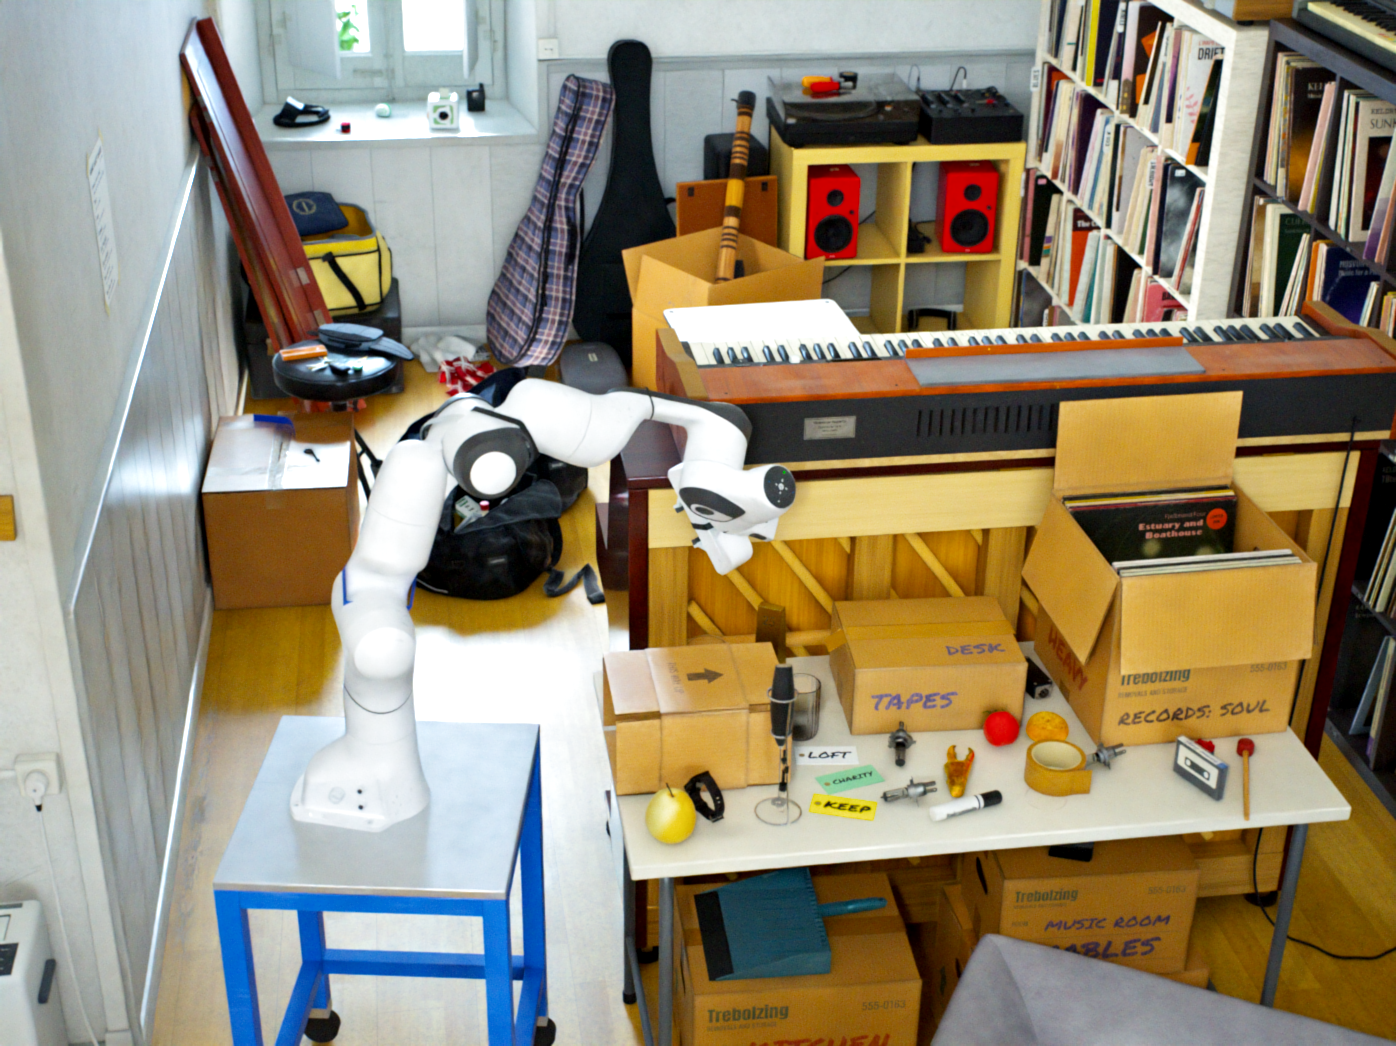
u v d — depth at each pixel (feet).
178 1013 12.105
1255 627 10.308
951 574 11.721
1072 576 10.625
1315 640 10.566
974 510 11.323
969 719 10.713
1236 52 15.555
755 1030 11.068
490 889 9.512
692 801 10.035
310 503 16.281
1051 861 10.827
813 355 11.674
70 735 10.376
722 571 10.581
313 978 11.402
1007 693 10.658
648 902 12.292
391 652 9.321
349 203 20.727
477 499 17.882
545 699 15.449
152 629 13.195
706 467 9.845
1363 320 14.315
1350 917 13.149
